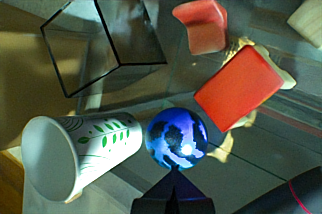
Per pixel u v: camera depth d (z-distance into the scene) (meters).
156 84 0.575
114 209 0.538
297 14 0.164
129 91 0.505
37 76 0.329
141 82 0.526
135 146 0.323
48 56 0.331
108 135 0.279
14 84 0.308
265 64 0.205
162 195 0.180
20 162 0.534
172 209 0.199
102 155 0.266
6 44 0.283
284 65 0.396
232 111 0.223
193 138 0.247
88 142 0.253
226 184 0.438
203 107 0.236
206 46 0.254
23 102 0.327
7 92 0.305
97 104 0.444
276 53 0.444
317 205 0.214
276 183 0.483
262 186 0.461
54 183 0.283
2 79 0.295
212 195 0.401
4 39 0.280
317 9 0.159
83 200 0.583
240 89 0.217
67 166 0.305
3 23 0.323
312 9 0.160
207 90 0.231
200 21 0.251
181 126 0.247
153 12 0.474
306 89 0.387
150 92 0.568
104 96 0.452
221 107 0.228
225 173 0.469
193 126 0.250
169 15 0.517
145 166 0.425
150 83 0.554
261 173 0.503
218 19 0.244
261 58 0.206
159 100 0.568
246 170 0.499
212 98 0.230
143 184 0.375
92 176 0.262
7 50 0.287
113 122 0.298
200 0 0.229
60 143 0.307
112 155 0.281
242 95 0.217
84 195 0.579
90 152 0.251
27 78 0.319
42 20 0.417
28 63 0.313
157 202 0.160
